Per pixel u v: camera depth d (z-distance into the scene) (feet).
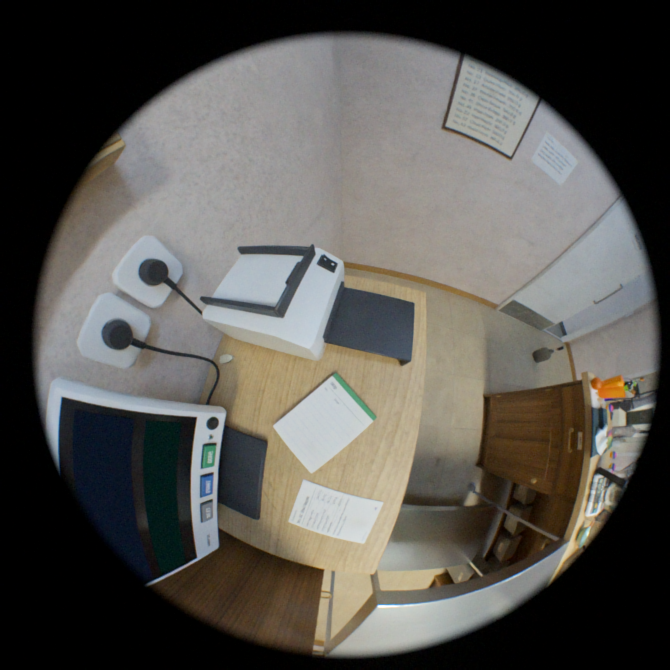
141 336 0.361
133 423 0.192
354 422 0.753
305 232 1.796
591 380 0.739
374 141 1.472
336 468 0.689
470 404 3.361
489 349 3.921
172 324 0.559
